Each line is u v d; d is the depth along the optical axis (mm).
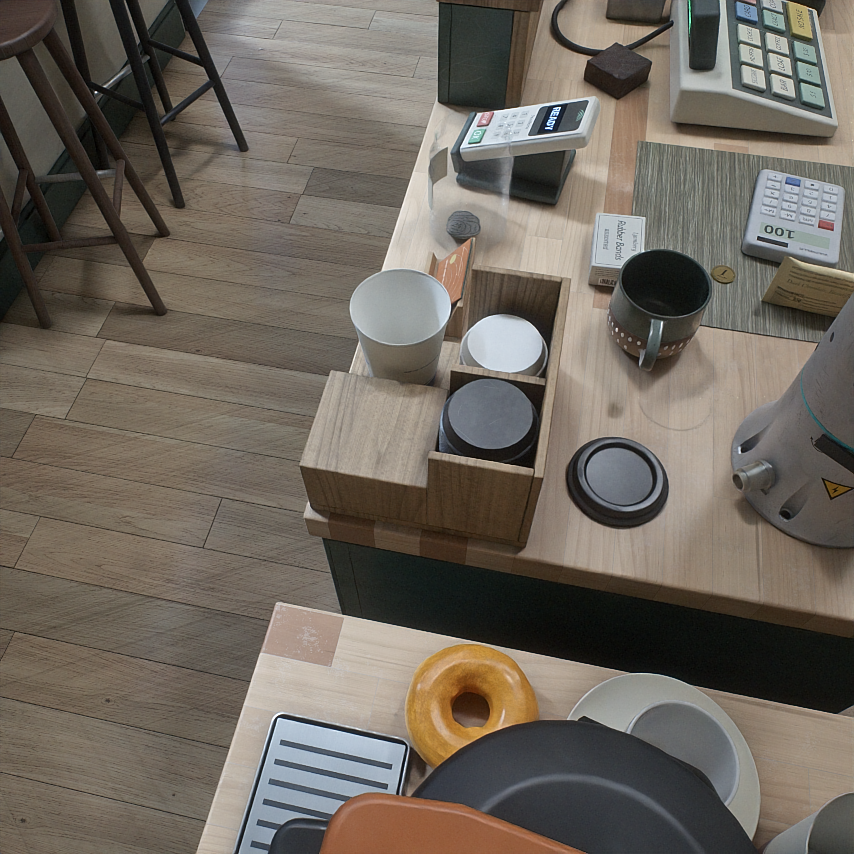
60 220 2224
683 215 924
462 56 986
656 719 576
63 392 1922
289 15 2828
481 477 605
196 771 1449
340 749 593
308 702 625
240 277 2128
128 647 1577
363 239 2203
